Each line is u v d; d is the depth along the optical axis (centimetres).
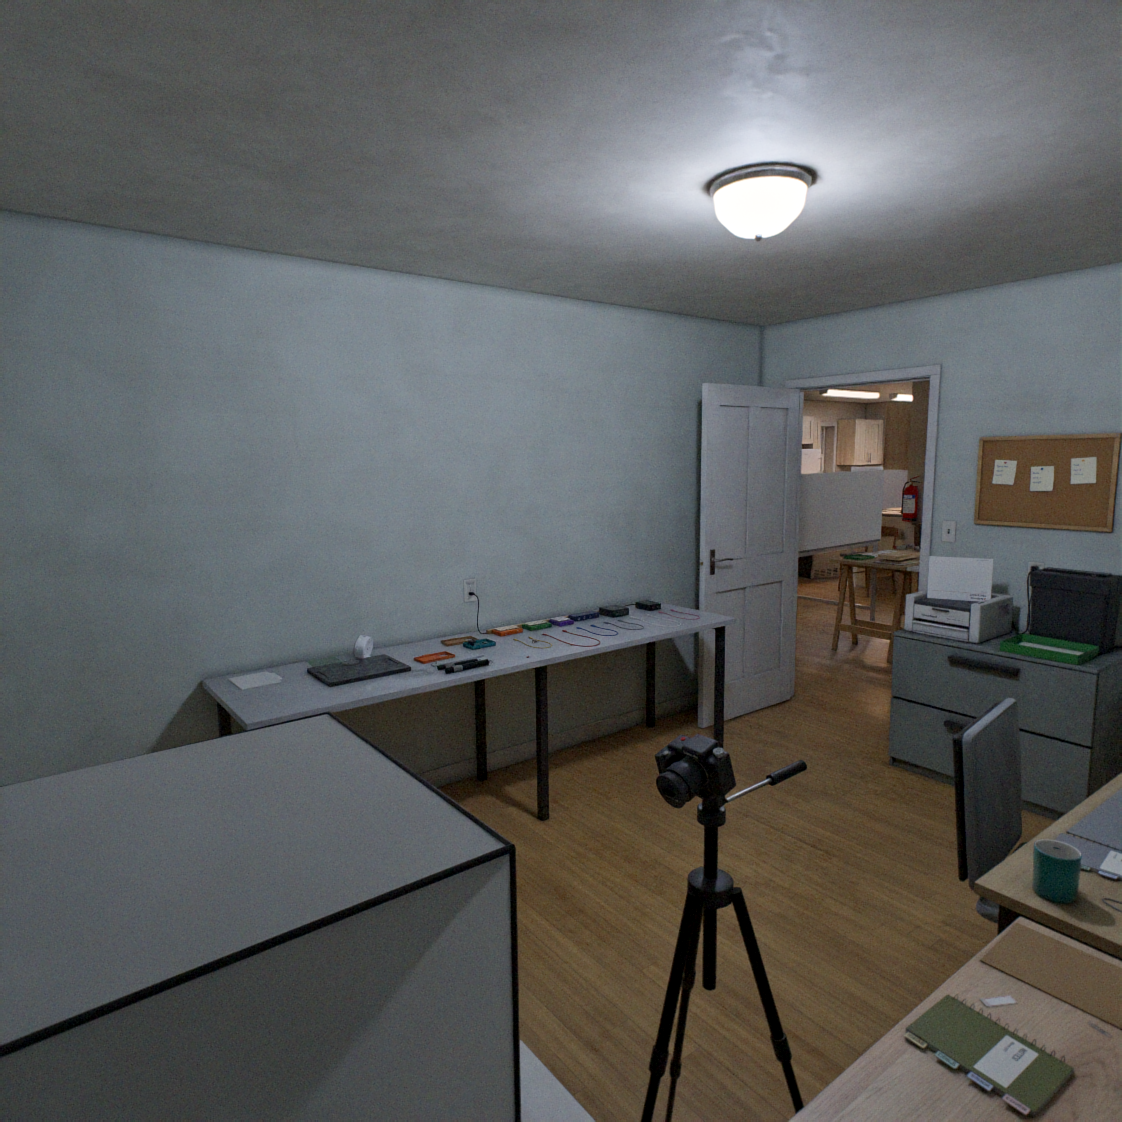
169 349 283.0
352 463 330.4
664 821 335.9
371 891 65.8
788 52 155.7
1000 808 210.2
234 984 57.8
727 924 262.6
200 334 288.8
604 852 310.4
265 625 314.6
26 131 190.4
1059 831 178.0
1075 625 343.4
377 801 82.9
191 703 300.2
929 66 162.6
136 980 55.3
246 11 139.8
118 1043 53.3
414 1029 68.1
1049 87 173.3
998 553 387.4
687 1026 216.6
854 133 195.5
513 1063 75.7
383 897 64.6
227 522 301.4
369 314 328.3
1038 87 173.2
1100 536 351.8
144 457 281.5
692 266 329.9
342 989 63.4
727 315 448.0
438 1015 69.6
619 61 158.1
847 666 575.2
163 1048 55.1
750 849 311.7
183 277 283.5
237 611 307.2
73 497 269.4
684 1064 203.4
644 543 444.1
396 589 349.3
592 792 365.4
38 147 200.0
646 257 313.8
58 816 80.7
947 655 362.5
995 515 386.0
